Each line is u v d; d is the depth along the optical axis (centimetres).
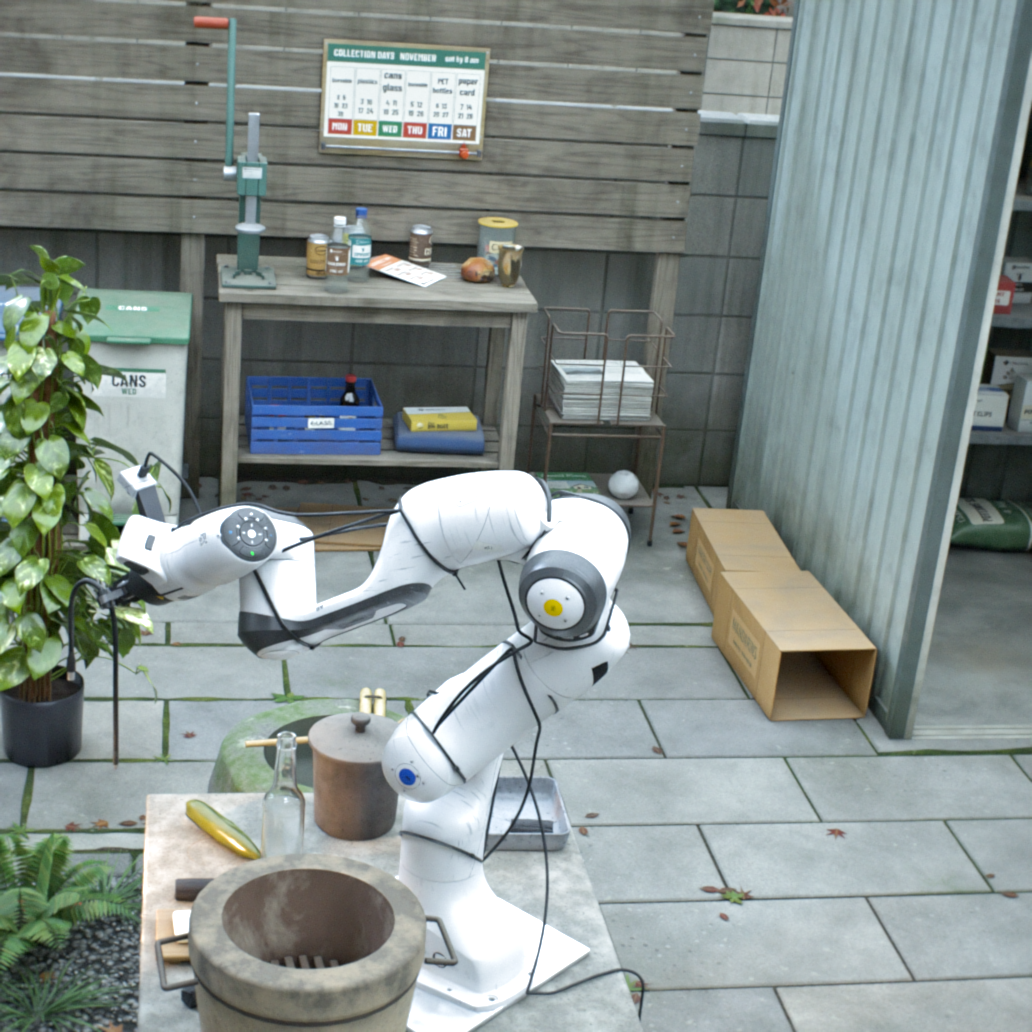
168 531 227.6
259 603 223.4
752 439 573.2
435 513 214.9
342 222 503.0
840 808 424.8
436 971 239.0
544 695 221.5
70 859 379.4
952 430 426.9
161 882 257.6
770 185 558.3
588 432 603.5
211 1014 208.3
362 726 270.5
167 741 428.3
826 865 401.2
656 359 558.0
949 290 428.9
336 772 267.1
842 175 501.1
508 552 215.8
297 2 515.0
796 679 484.8
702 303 592.0
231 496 526.3
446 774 223.7
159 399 503.0
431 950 238.4
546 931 252.4
